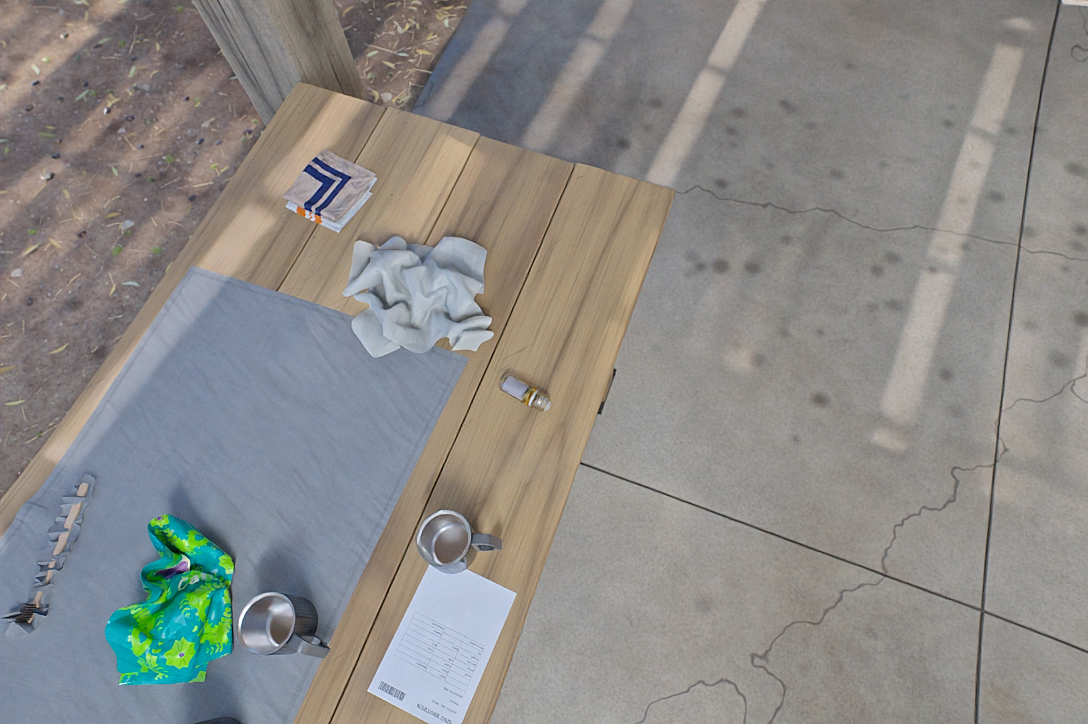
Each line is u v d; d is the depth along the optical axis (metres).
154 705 0.860
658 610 1.638
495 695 0.858
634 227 1.143
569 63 2.372
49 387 1.901
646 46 2.399
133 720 0.855
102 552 0.937
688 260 2.040
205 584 0.883
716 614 1.633
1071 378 1.867
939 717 1.544
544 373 1.035
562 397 1.018
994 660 1.589
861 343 1.918
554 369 1.037
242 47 1.369
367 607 0.902
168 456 0.990
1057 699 1.562
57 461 0.991
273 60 1.369
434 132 1.232
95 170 2.208
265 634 0.880
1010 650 1.598
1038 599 1.642
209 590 0.876
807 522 1.718
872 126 2.234
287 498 0.962
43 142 2.254
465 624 0.891
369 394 1.024
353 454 0.987
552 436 0.993
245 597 0.909
